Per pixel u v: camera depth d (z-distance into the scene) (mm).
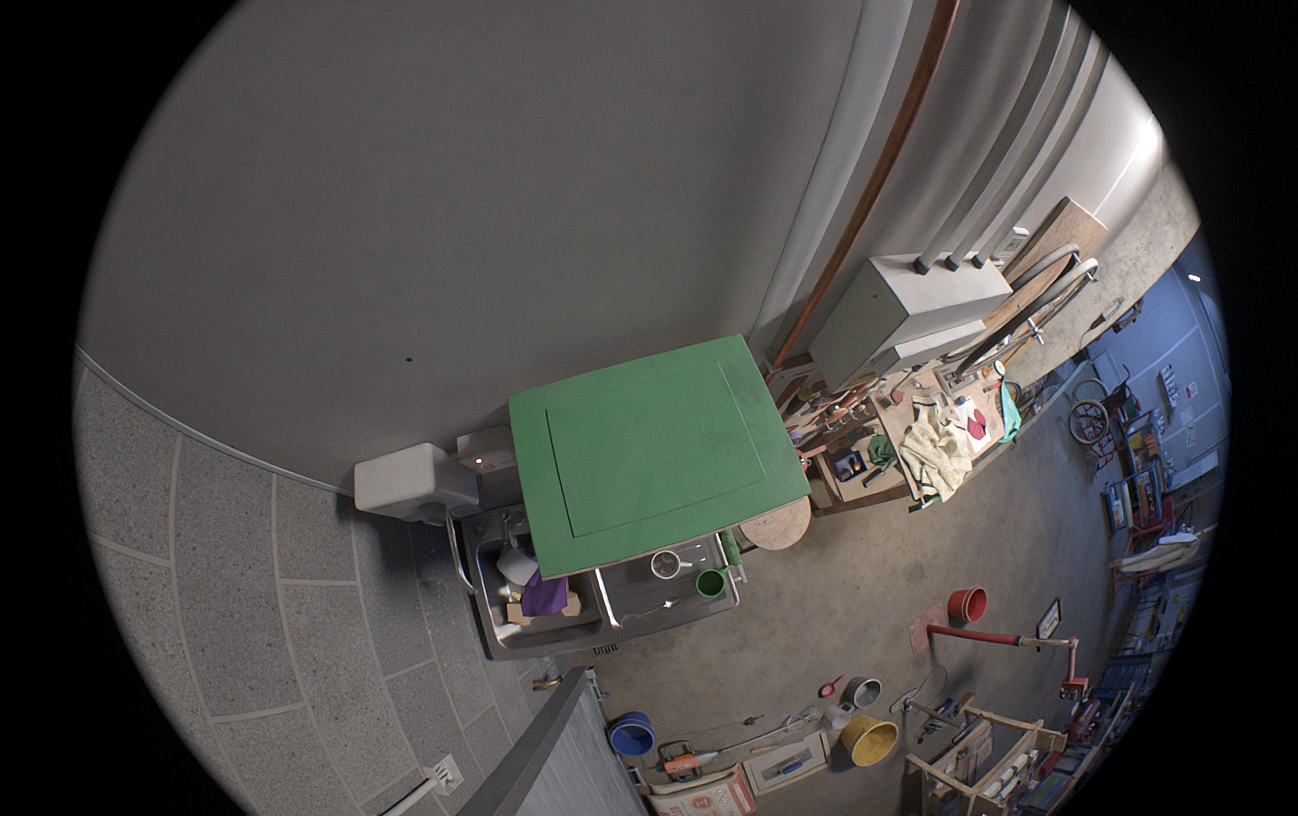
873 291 378
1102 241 446
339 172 119
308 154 96
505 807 368
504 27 91
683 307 374
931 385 1176
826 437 1556
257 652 175
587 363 421
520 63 115
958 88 133
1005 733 822
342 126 96
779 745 1253
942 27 67
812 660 1482
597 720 1247
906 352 405
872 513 1819
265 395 231
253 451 294
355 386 297
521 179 185
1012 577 1496
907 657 1406
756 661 1506
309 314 193
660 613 890
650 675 1491
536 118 150
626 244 268
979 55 89
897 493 1103
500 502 963
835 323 480
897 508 1820
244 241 105
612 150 186
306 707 201
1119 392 1258
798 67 142
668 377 365
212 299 112
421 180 155
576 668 1469
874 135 197
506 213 205
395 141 124
